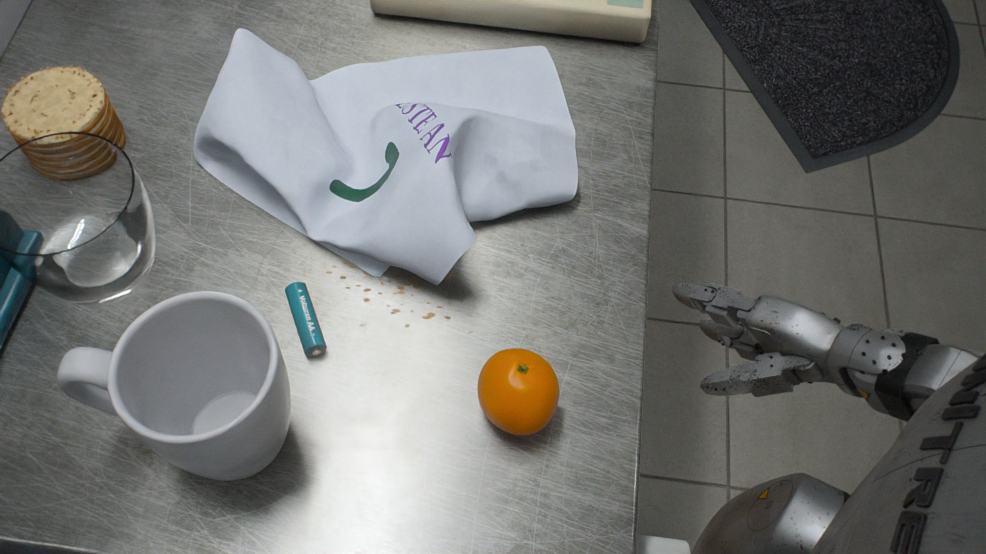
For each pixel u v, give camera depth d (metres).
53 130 0.580
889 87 1.916
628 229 0.609
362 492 0.507
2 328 0.542
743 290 1.638
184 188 0.617
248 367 0.513
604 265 0.593
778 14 2.026
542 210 0.616
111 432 0.521
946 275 1.668
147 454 0.515
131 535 0.490
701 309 0.808
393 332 0.562
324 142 0.604
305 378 0.543
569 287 0.583
